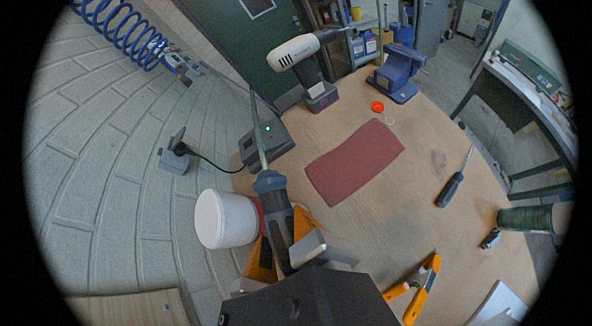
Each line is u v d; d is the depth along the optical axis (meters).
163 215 0.139
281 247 0.070
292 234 0.074
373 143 0.285
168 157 0.181
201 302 0.079
